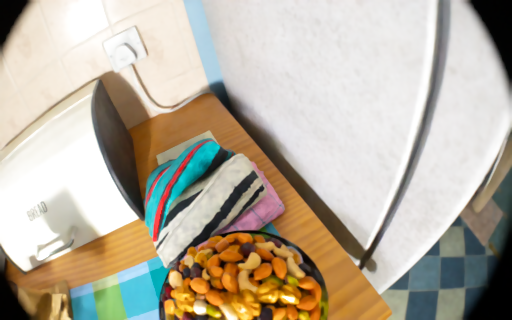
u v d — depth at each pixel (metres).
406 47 0.126
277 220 0.345
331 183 0.330
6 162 0.315
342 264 0.277
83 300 0.279
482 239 0.859
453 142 0.121
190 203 0.317
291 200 0.364
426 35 0.105
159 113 0.623
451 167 0.129
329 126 0.272
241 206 0.302
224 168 0.326
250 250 0.206
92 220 0.341
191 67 0.587
